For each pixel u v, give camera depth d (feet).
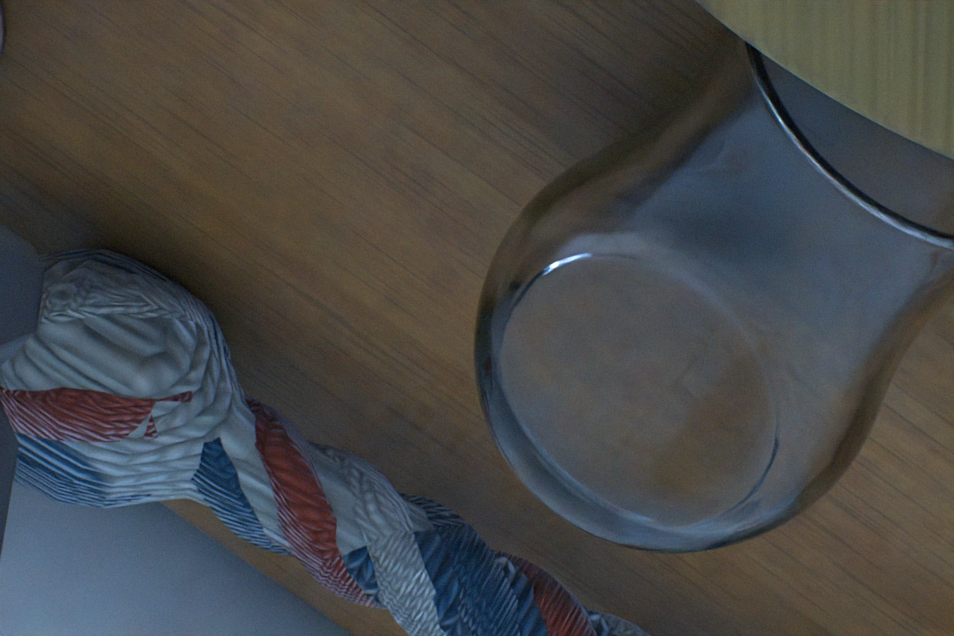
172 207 1.528
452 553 1.540
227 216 1.510
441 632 1.546
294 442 1.538
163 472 1.523
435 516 1.557
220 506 1.538
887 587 1.486
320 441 1.640
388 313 1.508
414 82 1.351
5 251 0.231
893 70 0.512
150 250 1.570
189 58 1.419
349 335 1.542
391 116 1.379
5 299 0.227
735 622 1.581
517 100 1.326
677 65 1.256
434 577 1.536
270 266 1.527
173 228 1.543
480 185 1.388
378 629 1.780
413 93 1.357
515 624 1.535
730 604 1.569
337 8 1.335
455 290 1.464
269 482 1.534
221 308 1.581
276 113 1.420
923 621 1.495
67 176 1.553
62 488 1.525
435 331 1.501
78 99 1.492
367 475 1.548
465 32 1.306
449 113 1.356
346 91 1.380
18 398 1.493
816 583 1.514
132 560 1.792
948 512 1.412
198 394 1.519
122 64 1.449
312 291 1.526
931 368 1.333
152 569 1.795
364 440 1.617
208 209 1.513
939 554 1.442
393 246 1.460
